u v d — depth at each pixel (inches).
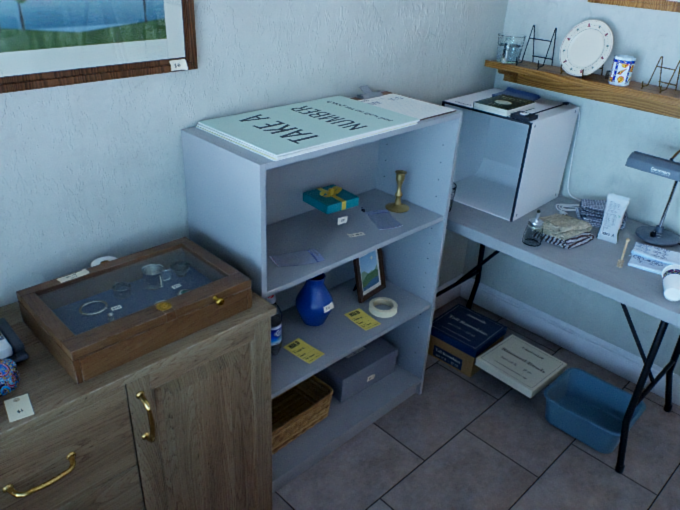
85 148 60.19
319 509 80.26
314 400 92.31
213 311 57.76
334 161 84.64
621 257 82.15
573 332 112.23
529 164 91.32
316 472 85.70
